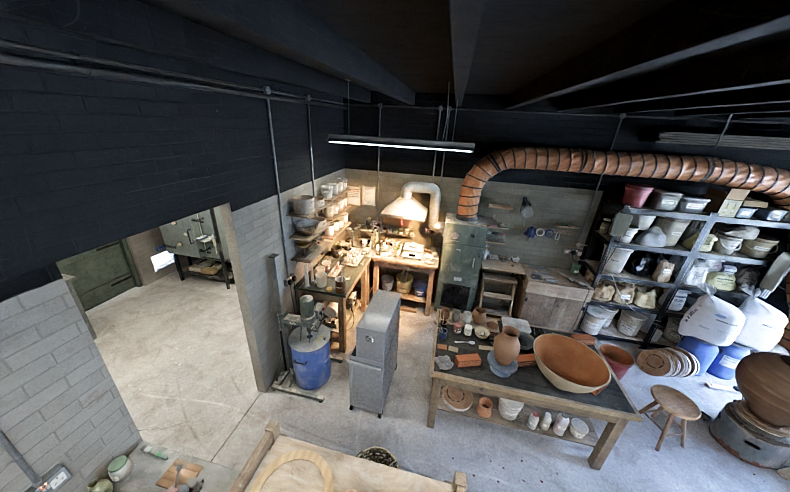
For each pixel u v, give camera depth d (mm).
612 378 2368
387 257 3951
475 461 2409
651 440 2648
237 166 2117
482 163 3472
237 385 2969
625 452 2537
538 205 3831
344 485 1085
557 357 2411
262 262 2567
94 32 907
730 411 2593
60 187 1167
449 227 3707
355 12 1016
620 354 3387
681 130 3185
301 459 1156
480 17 590
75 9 856
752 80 1150
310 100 3027
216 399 2813
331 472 1122
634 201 3180
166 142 1572
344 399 2881
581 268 3978
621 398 2193
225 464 2298
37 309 1146
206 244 4304
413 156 3948
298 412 2731
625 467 2423
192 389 2901
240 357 3311
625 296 3563
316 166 3355
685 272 3284
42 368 1184
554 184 3687
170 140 1593
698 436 2706
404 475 1125
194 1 598
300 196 2943
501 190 3862
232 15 697
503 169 3477
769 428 2366
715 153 3197
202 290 4508
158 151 1536
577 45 1269
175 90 1585
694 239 3231
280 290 2737
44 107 1093
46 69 1085
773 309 3014
